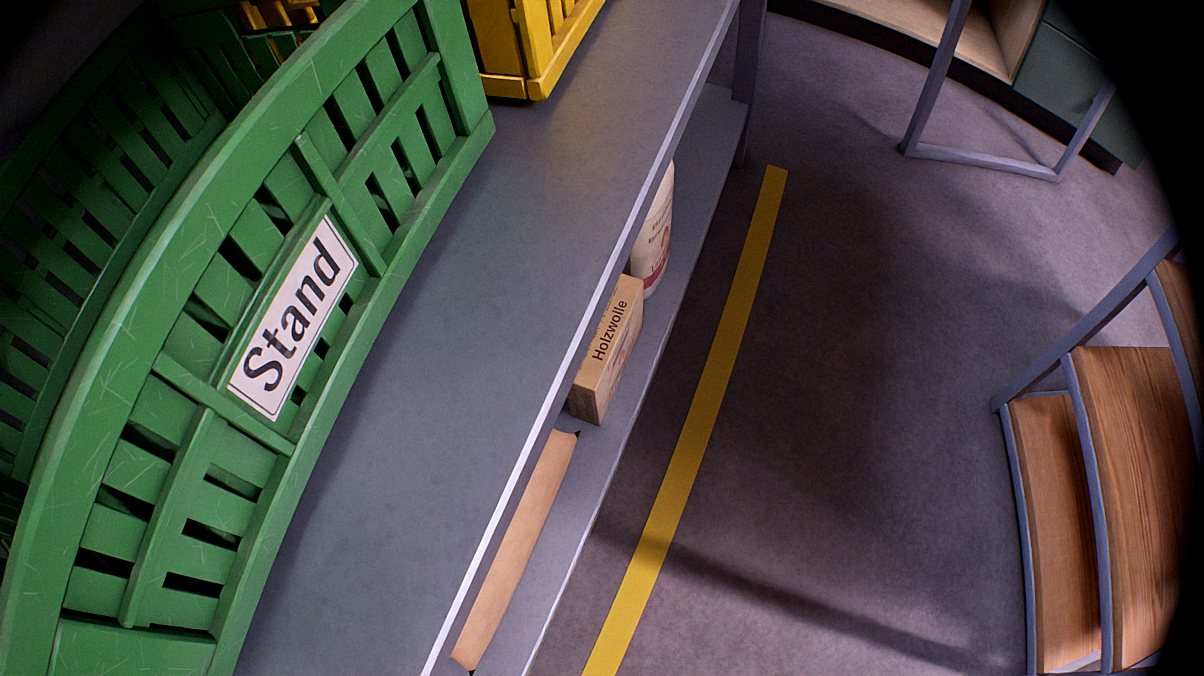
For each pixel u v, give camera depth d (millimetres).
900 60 1082
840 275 891
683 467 816
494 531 295
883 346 839
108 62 284
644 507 805
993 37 959
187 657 230
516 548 544
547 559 639
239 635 268
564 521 651
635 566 778
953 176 942
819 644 705
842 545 747
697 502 798
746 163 992
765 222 941
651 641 740
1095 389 512
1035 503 653
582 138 375
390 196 306
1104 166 909
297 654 279
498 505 296
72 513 153
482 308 336
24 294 294
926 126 995
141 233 391
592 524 658
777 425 820
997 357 803
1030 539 655
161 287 172
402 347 334
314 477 313
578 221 350
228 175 183
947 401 793
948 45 681
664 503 803
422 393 322
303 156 221
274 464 284
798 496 781
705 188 786
